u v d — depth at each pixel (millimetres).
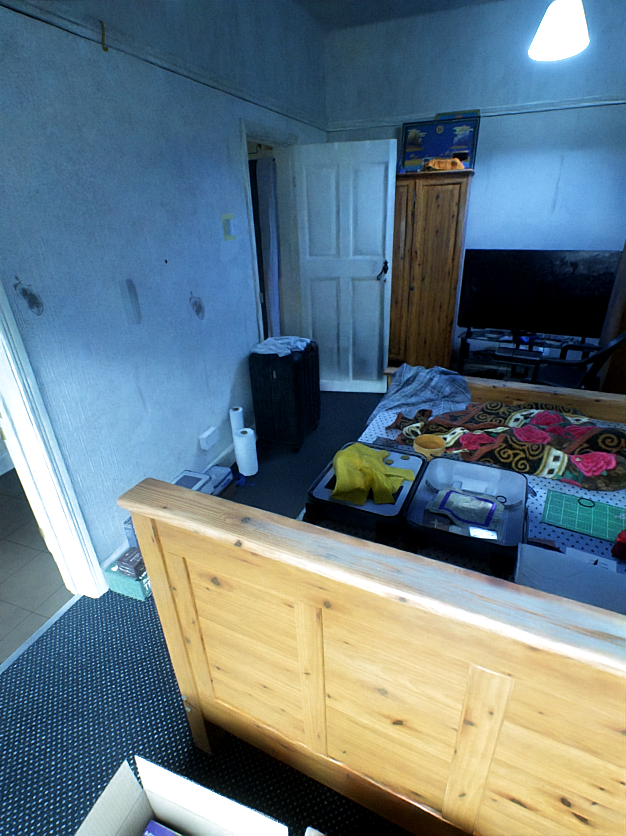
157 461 2276
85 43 1599
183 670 1226
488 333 3830
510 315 3603
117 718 1515
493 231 3717
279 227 3588
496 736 790
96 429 1874
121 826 1001
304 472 2874
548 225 3563
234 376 2898
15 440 1649
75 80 1581
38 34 1439
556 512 1684
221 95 2386
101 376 1863
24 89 1420
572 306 3358
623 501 1736
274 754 1214
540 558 1171
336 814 1256
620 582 1075
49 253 1573
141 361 2074
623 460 1784
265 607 950
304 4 3048
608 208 3381
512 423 2259
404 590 727
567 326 3429
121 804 999
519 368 4116
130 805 1024
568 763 752
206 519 909
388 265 3506
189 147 2198
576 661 630
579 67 3101
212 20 2238
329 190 3341
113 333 1894
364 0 3022
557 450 1874
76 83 1587
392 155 3167
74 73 1574
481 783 866
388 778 1025
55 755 1418
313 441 3248
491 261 3512
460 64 3322
